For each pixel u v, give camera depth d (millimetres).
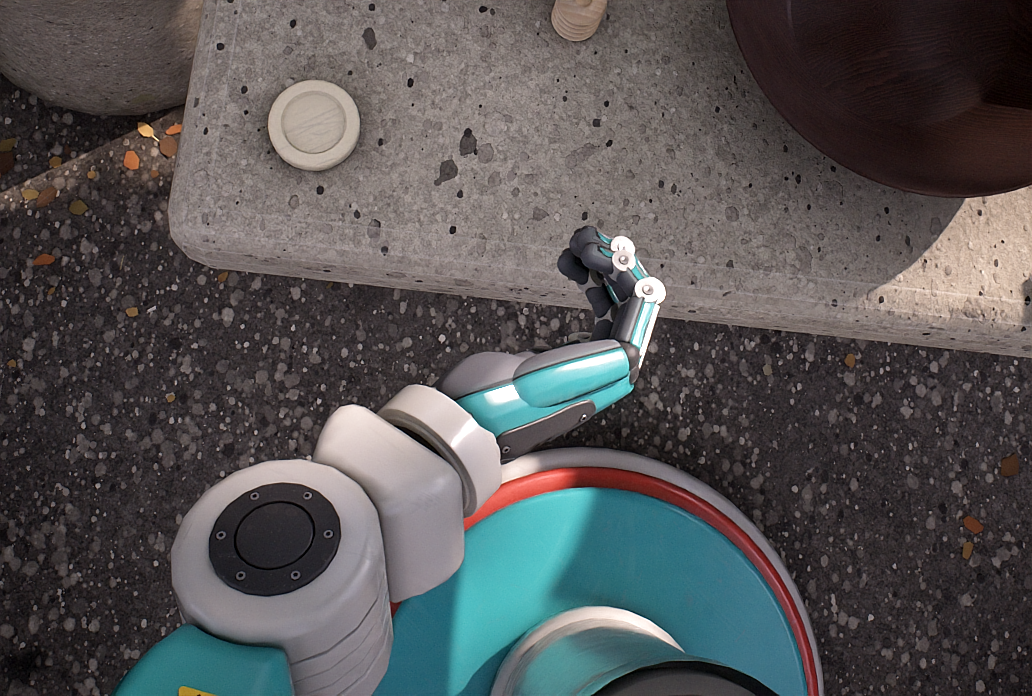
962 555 1326
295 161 582
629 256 508
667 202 609
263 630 389
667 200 609
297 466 427
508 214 599
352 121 588
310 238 588
